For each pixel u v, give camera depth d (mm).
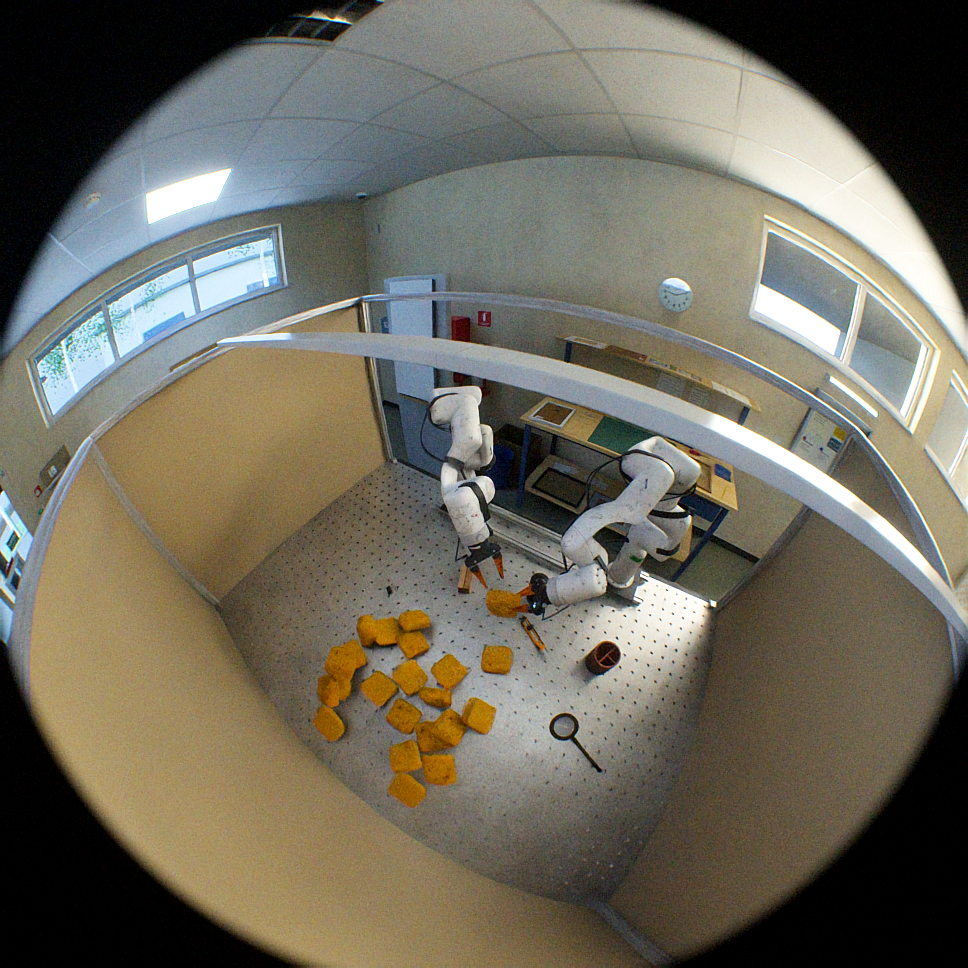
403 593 1062
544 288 2004
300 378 1004
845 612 261
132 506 486
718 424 146
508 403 2914
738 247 963
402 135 844
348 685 724
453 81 368
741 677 557
